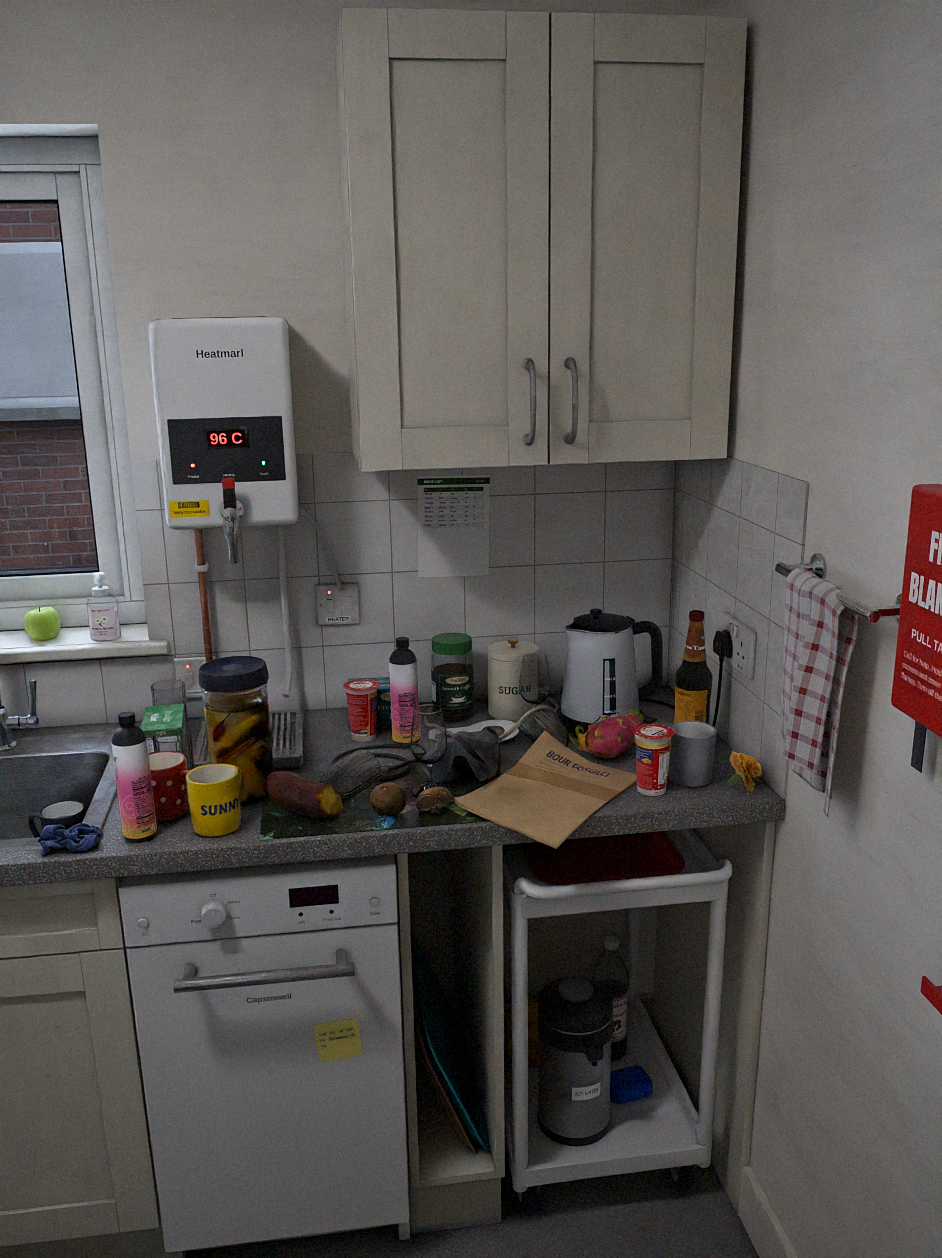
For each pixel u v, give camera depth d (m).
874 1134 1.572
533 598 2.276
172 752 1.814
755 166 1.789
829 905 1.679
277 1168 1.890
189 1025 1.784
